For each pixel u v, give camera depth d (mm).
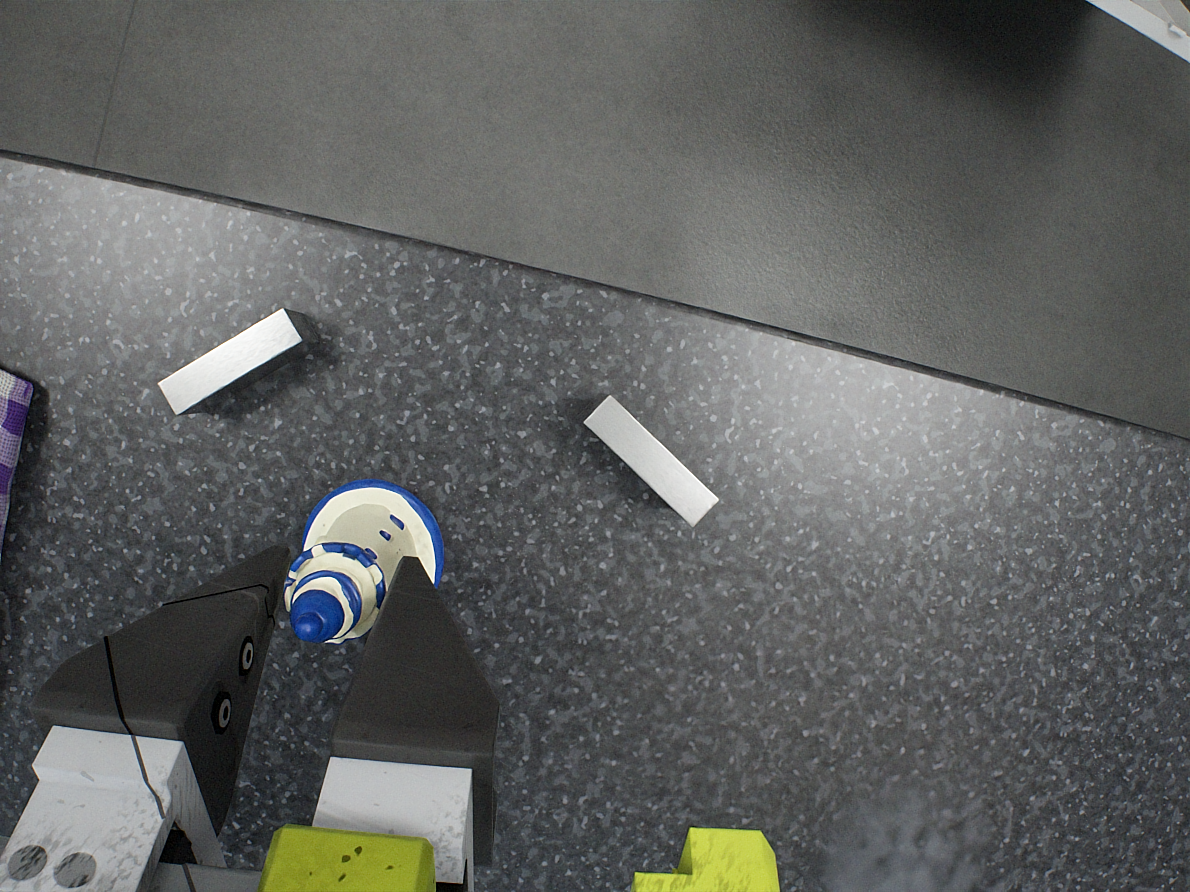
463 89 1046
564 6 1045
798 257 1089
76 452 228
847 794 251
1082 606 251
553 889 247
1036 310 1115
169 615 166
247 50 1025
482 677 158
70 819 132
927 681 249
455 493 236
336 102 1037
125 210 224
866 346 1104
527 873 246
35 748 234
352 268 229
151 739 141
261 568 186
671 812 247
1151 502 250
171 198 225
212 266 227
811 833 251
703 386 238
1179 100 1105
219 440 231
